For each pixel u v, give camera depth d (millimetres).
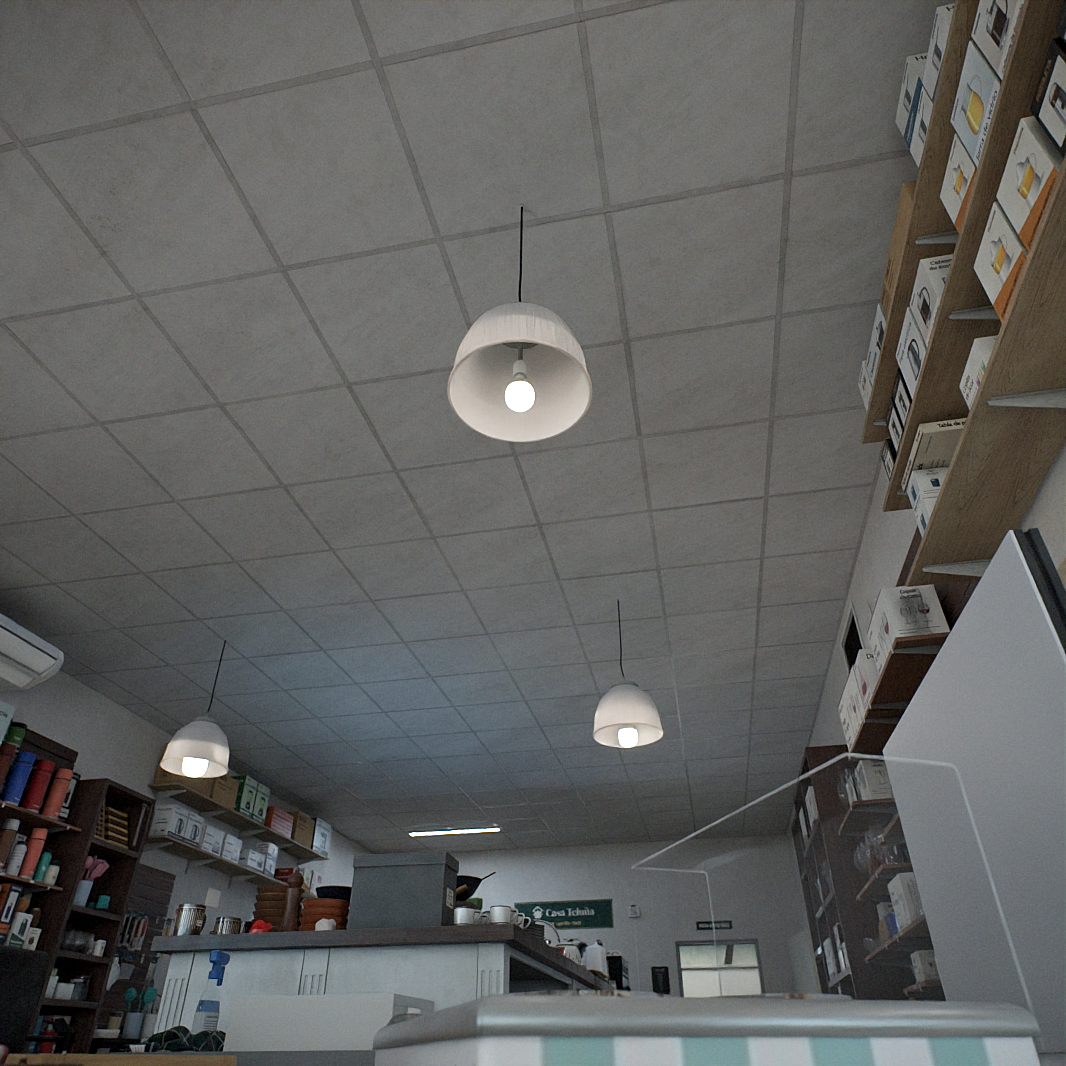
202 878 7059
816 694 6189
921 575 2616
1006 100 1634
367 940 2216
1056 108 1463
